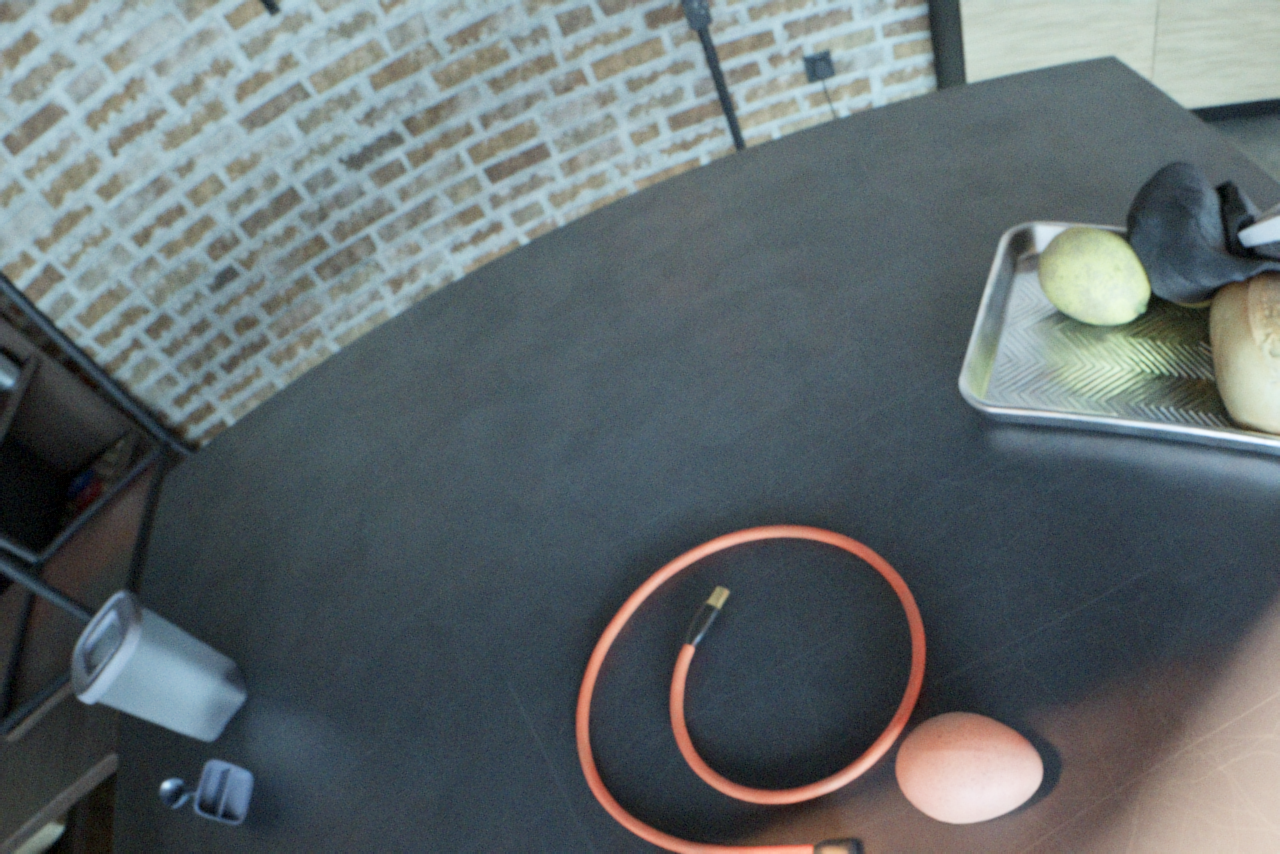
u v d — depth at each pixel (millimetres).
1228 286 462
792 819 426
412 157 1310
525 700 456
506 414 541
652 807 431
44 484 1150
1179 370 522
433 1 1027
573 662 463
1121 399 514
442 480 523
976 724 383
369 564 501
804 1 1431
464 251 1606
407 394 563
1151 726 438
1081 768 431
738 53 1492
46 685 600
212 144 982
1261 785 426
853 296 561
